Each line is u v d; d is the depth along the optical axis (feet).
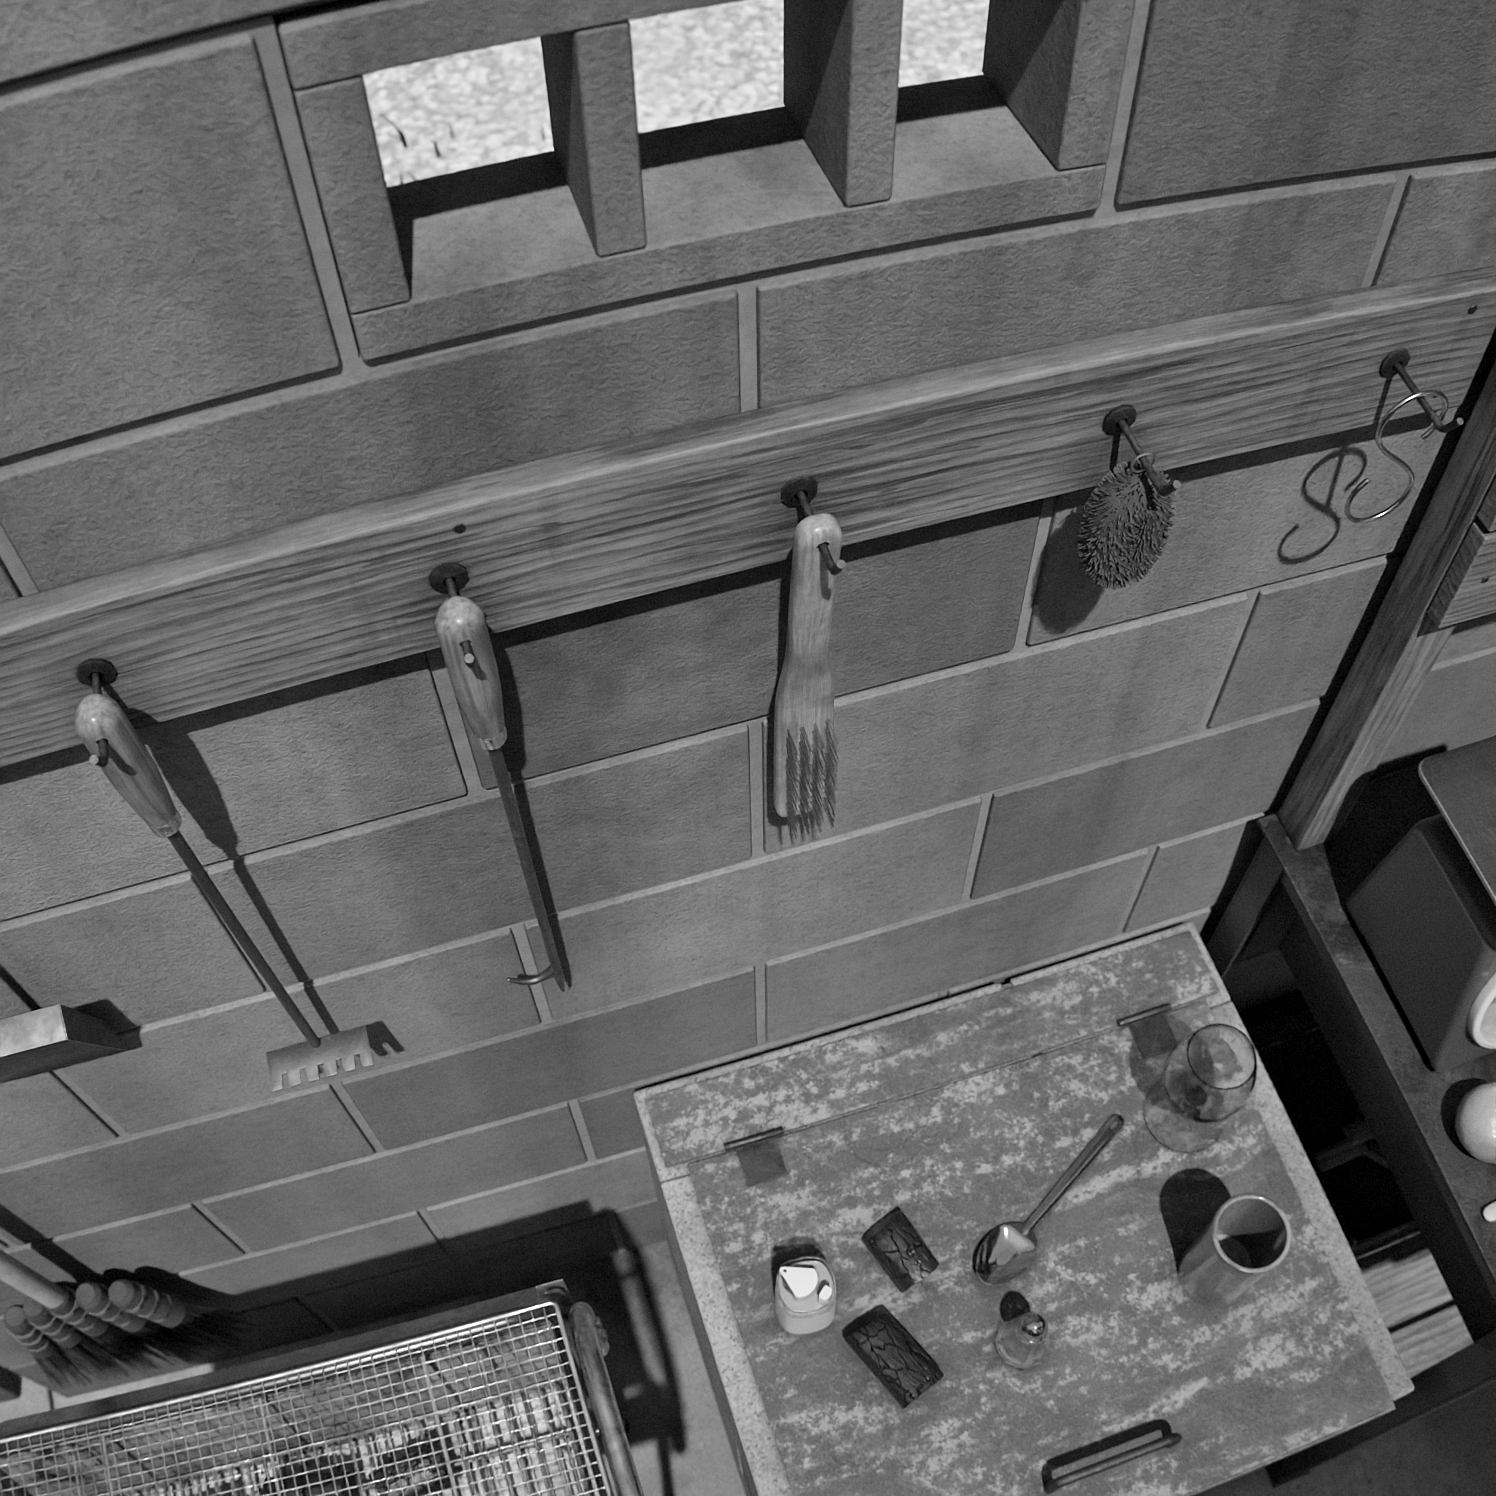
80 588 2.520
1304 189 2.680
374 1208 5.344
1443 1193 4.266
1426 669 3.988
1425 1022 4.282
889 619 3.390
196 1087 4.188
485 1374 4.229
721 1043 5.034
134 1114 4.211
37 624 2.490
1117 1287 4.636
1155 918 5.338
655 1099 5.002
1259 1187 4.801
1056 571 3.434
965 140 2.530
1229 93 2.431
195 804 3.154
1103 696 3.955
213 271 2.140
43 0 1.714
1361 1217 5.926
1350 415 3.153
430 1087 4.641
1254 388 2.985
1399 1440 6.137
